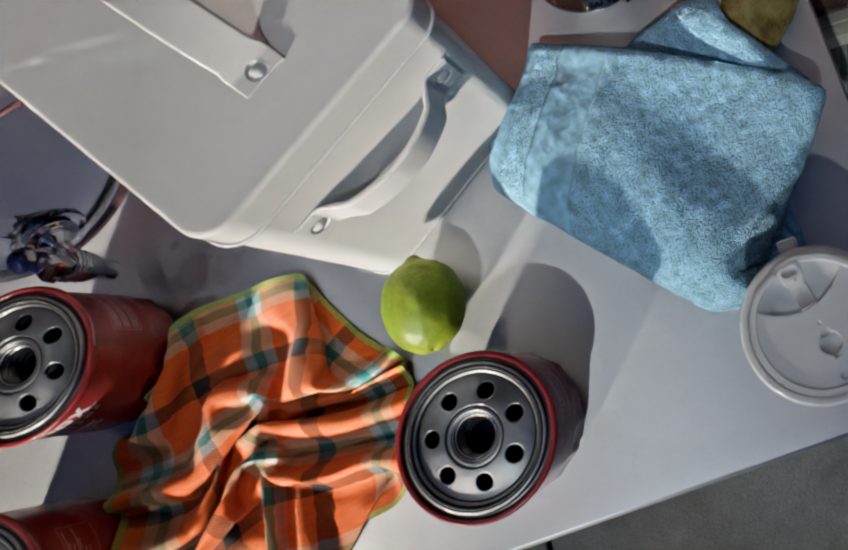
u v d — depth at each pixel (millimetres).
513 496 454
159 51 429
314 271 587
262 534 524
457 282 546
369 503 529
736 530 1325
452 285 539
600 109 562
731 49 569
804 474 1346
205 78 423
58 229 551
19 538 463
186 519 527
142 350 532
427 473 462
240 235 412
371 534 529
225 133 412
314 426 536
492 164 570
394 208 528
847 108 604
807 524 1322
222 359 563
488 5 648
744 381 547
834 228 576
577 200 547
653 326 562
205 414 544
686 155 548
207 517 525
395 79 451
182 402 557
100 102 422
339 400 550
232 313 577
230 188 403
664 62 571
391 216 531
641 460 535
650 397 547
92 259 546
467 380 476
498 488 457
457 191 593
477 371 477
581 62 587
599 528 1337
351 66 420
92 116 419
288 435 541
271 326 572
